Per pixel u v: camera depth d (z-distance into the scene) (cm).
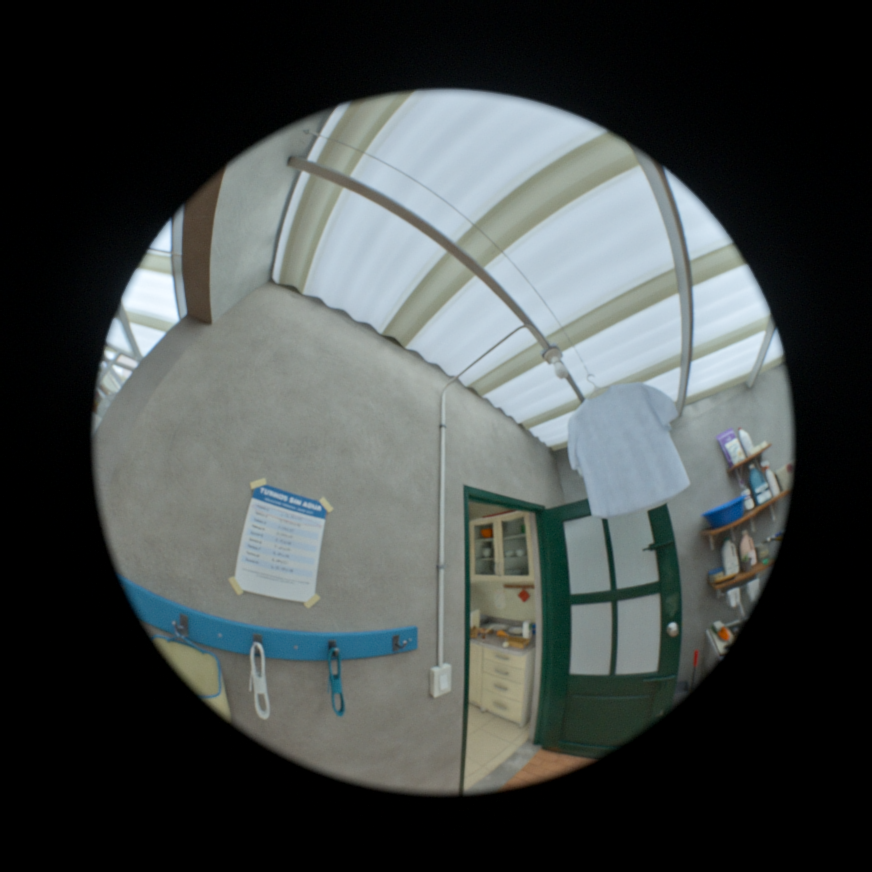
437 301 78.7
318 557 43.5
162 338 22.7
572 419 91.2
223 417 37.6
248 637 21.0
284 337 57.9
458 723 34.8
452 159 26.8
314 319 69.7
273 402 49.8
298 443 52.0
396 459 73.5
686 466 93.6
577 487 170.7
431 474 81.6
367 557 52.5
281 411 51.0
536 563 127.7
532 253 55.2
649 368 89.1
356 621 41.4
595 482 73.5
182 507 23.5
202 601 18.4
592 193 26.0
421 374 102.6
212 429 34.5
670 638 37.0
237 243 26.0
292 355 58.5
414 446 81.5
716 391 74.8
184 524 22.6
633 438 63.3
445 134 17.9
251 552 32.5
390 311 83.3
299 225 41.0
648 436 59.5
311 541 44.1
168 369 25.2
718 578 39.8
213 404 35.9
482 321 87.3
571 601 91.5
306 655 27.3
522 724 63.1
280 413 50.6
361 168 26.7
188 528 23.1
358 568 49.3
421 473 78.5
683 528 82.6
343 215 42.4
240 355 44.5
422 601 56.3
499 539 185.9
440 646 49.7
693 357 65.3
